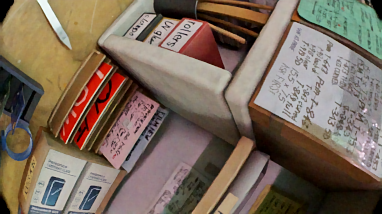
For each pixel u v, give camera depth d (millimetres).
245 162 171
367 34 115
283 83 133
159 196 398
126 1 269
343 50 121
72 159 259
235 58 425
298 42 140
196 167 401
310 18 145
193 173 395
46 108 234
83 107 228
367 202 108
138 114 305
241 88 146
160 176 420
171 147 439
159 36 250
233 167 163
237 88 147
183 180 396
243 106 146
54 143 224
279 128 139
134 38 257
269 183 336
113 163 286
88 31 244
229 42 412
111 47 237
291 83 131
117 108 318
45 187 223
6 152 180
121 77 266
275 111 128
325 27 136
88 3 219
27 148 218
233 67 417
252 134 211
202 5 263
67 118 234
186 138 435
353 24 125
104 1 238
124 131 302
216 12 249
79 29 230
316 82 123
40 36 181
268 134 173
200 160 404
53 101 242
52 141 224
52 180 233
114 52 244
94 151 301
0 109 118
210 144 411
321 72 125
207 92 165
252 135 214
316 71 126
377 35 108
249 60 153
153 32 259
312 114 117
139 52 205
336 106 111
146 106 306
